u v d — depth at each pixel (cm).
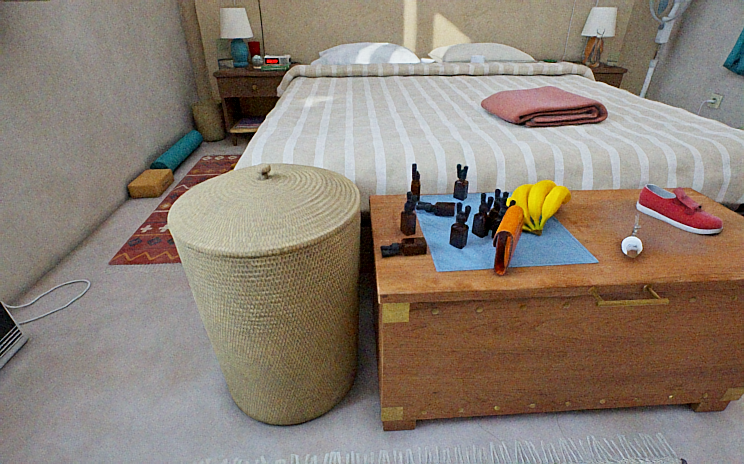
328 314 80.5
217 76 247.4
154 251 160.0
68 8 163.7
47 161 150.3
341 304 82.8
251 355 80.0
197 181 221.5
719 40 252.3
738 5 239.0
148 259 155.2
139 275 147.0
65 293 137.9
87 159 173.0
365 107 151.0
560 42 284.3
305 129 125.1
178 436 92.5
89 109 175.2
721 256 78.2
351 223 76.8
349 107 152.5
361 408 99.1
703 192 111.0
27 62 142.2
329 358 87.5
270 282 69.5
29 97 142.7
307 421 96.0
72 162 163.7
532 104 127.8
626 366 85.2
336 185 83.2
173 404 99.9
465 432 93.3
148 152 225.1
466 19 273.3
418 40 278.8
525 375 84.8
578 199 100.7
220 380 106.4
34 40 145.7
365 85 188.3
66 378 106.8
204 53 275.7
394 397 86.1
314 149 108.6
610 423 94.9
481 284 70.9
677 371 87.2
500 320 75.6
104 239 169.2
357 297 91.1
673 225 89.0
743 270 74.1
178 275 147.0
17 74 137.8
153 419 96.3
